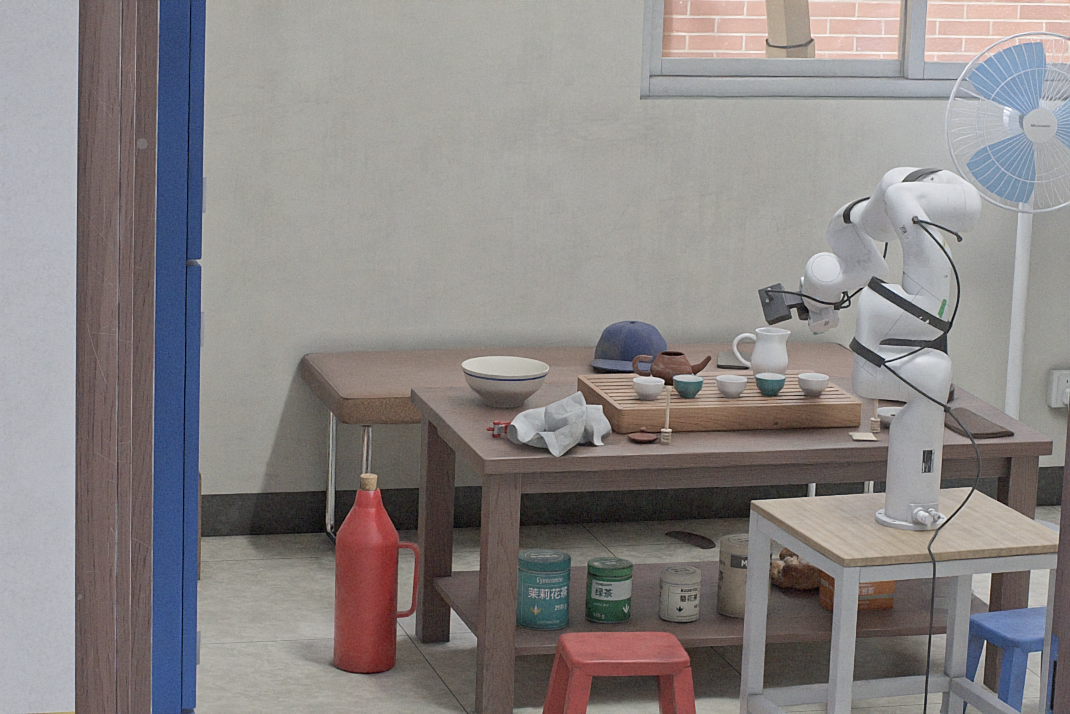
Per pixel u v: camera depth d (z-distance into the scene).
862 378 5.532
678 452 5.952
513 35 7.120
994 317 7.586
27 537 2.646
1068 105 7.138
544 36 7.140
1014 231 7.551
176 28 3.765
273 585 6.823
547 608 6.087
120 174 2.631
